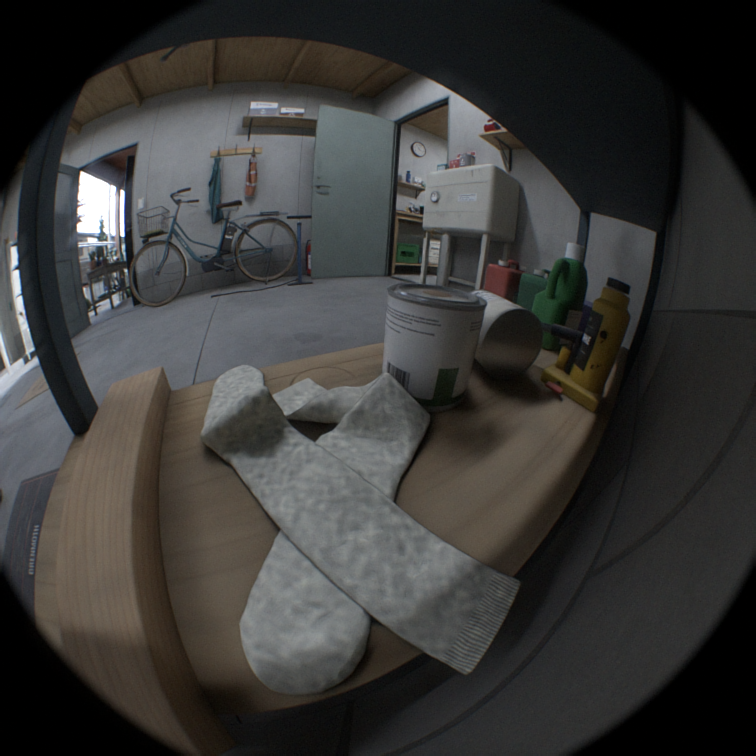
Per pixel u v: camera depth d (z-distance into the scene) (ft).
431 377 0.771
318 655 0.211
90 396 0.561
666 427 0.353
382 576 0.347
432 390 0.796
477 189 3.498
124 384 0.630
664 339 0.722
